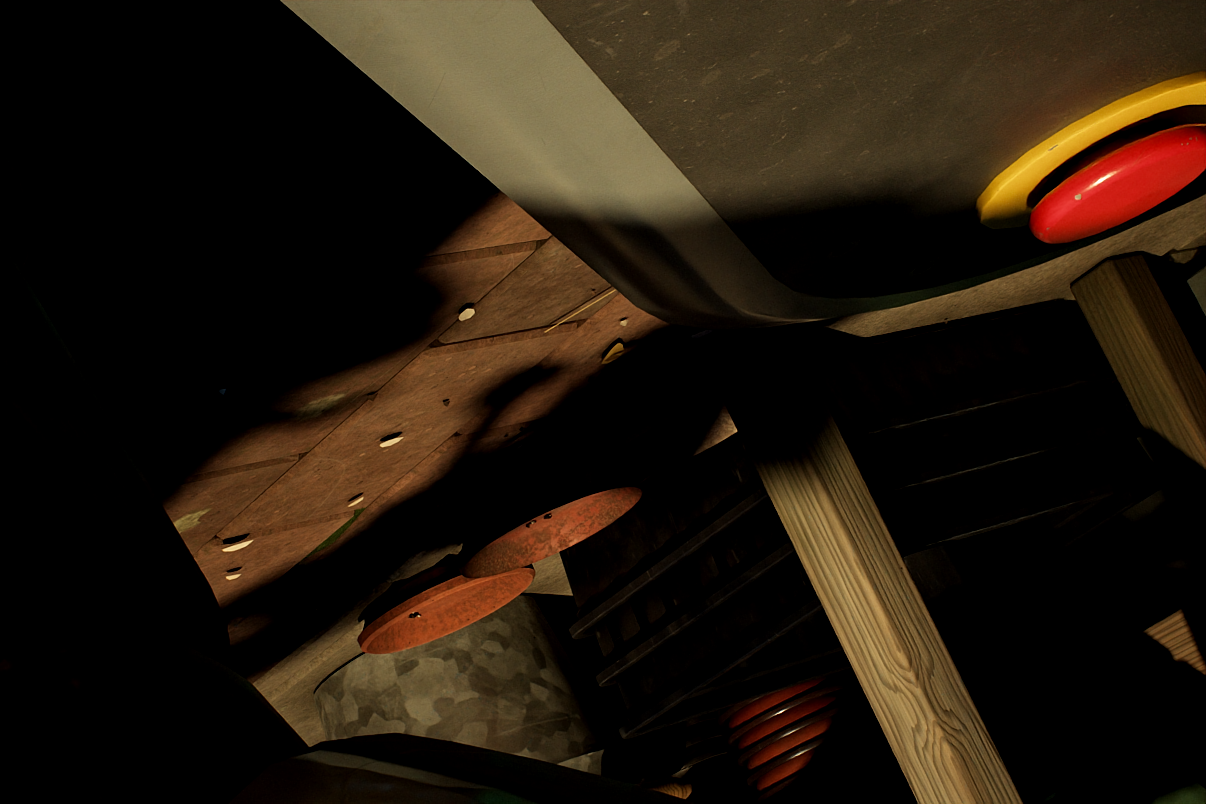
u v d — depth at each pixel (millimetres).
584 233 421
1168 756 2019
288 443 1357
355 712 1854
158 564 98
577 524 1721
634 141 380
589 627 1770
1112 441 1751
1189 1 428
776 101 388
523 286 1293
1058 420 1728
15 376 102
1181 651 1766
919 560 1907
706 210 422
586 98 358
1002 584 1868
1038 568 2022
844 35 376
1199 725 2008
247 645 1697
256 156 1019
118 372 1164
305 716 1970
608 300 1371
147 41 905
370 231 1140
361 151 1064
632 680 1763
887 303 521
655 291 463
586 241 426
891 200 457
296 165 1044
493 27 324
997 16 396
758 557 1665
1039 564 1852
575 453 1636
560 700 1856
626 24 339
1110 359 1750
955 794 1459
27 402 101
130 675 93
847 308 511
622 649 1762
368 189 1096
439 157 1098
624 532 1746
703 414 1634
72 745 91
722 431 1639
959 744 1465
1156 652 1780
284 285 1154
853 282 493
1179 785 1425
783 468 1510
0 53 859
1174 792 1424
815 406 1522
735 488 1672
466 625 1808
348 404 1341
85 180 973
